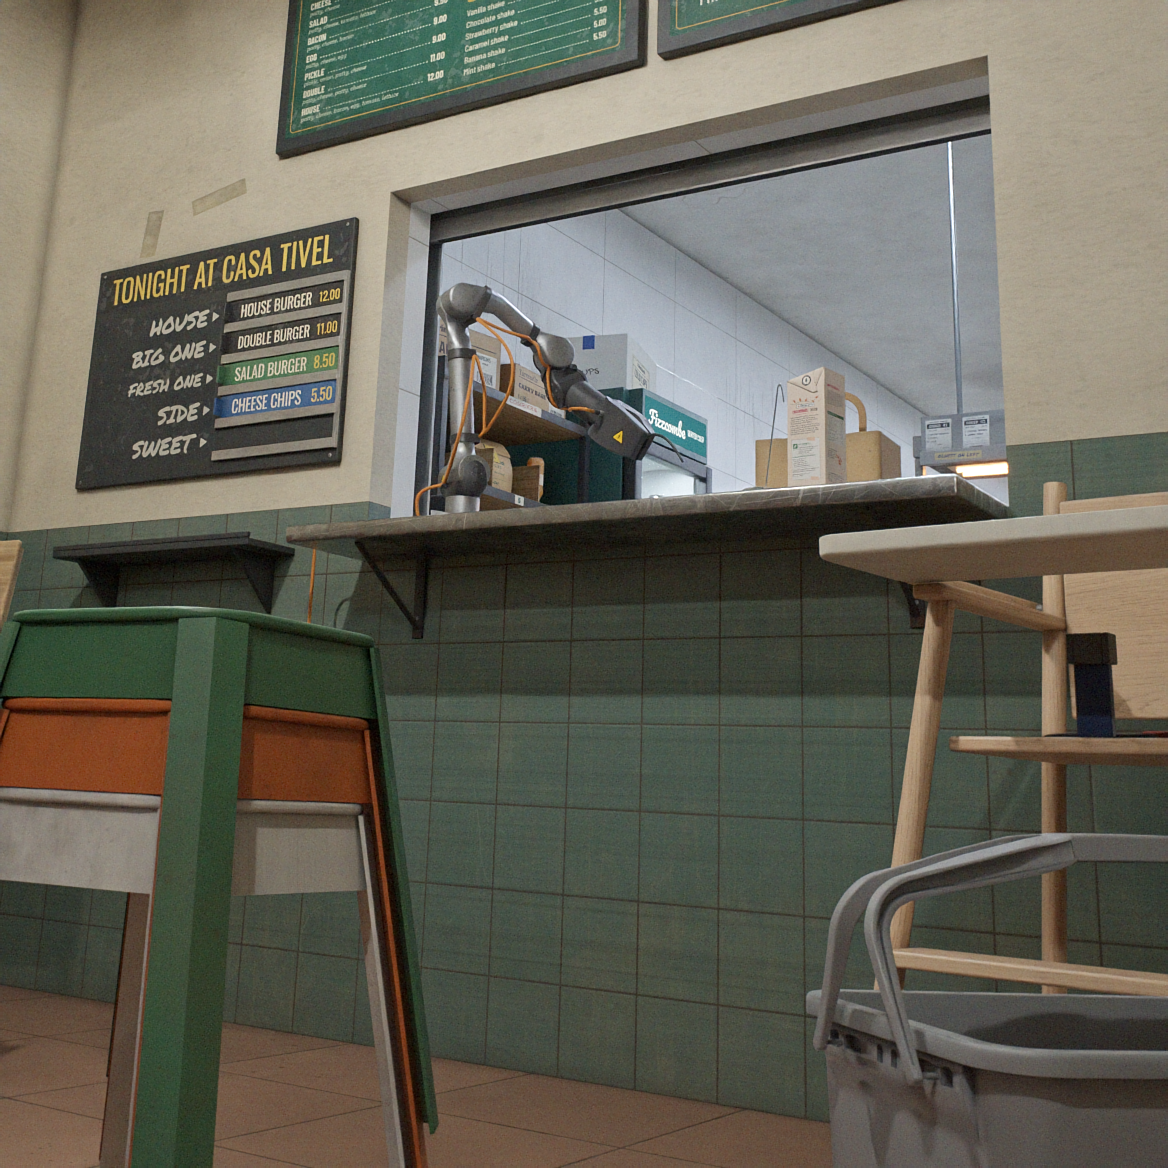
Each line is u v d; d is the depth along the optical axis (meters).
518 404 4.976
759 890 2.484
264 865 1.319
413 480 3.296
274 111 3.630
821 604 2.546
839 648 2.510
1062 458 2.382
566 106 3.126
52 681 1.369
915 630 2.445
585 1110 2.337
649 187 3.175
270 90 3.657
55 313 3.913
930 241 6.858
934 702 1.802
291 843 1.356
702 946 2.515
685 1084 2.473
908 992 1.213
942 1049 0.980
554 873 2.703
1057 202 2.489
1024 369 2.451
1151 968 2.137
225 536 3.161
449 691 2.928
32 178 3.996
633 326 6.662
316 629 1.409
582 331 6.289
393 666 3.019
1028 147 2.541
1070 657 1.728
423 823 2.886
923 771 1.778
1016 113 2.568
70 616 1.375
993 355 8.484
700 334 7.208
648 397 5.393
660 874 2.589
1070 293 2.440
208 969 1.193
